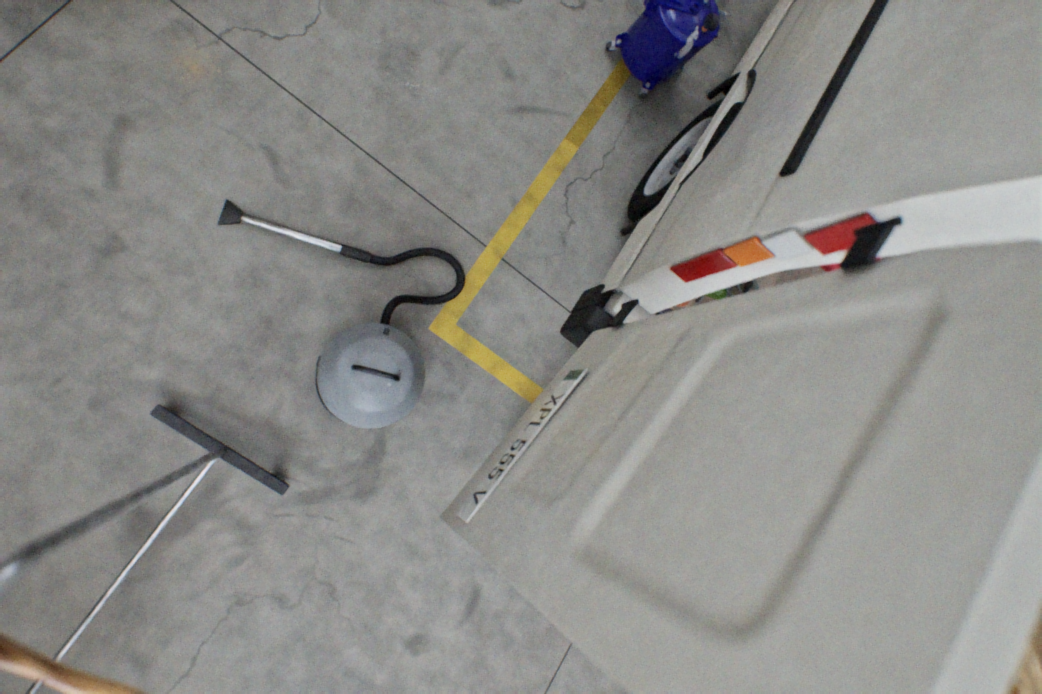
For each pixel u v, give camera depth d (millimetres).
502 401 2403
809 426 797
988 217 977
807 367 902
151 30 2120
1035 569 499
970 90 1088
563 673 2359
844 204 1158
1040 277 671
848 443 720
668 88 2867
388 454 2229
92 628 1864
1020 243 736
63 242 1956
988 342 655
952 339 699
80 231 1976
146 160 2067
